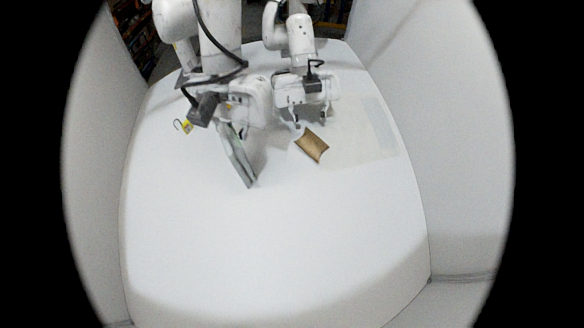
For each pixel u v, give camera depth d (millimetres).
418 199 419
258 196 416
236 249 361
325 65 638
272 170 444
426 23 201
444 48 175
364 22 536
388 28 400
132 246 299
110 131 303
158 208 375
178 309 261
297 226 391
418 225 383
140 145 460
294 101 388
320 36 2075
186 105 534
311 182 435
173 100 551
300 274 345
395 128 530
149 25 1755
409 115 445
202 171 433
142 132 487
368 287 323
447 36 139
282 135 486
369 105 561
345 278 339
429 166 369
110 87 254
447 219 267
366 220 398
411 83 390
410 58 351
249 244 369
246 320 287
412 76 373
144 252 306
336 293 324
